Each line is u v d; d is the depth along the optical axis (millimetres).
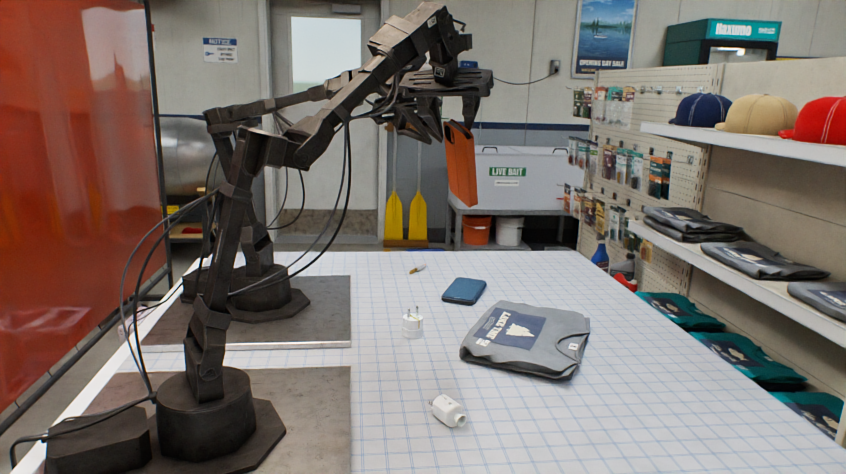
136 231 2849
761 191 1880
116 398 902
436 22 825
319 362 1068
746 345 1829
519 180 4502
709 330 1998
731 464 809
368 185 5161
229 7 4513
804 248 1696
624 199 2859
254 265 1228
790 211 1752
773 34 4344
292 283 1441
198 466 736
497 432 867
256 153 729
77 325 2253
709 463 810
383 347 1137
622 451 831
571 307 1377
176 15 4493
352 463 786
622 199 2881
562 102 4955
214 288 745
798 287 1398
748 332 1940
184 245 4856
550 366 1015
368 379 1012
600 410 936
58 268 2107
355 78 817
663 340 1208
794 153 1372
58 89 2112
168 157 4093
